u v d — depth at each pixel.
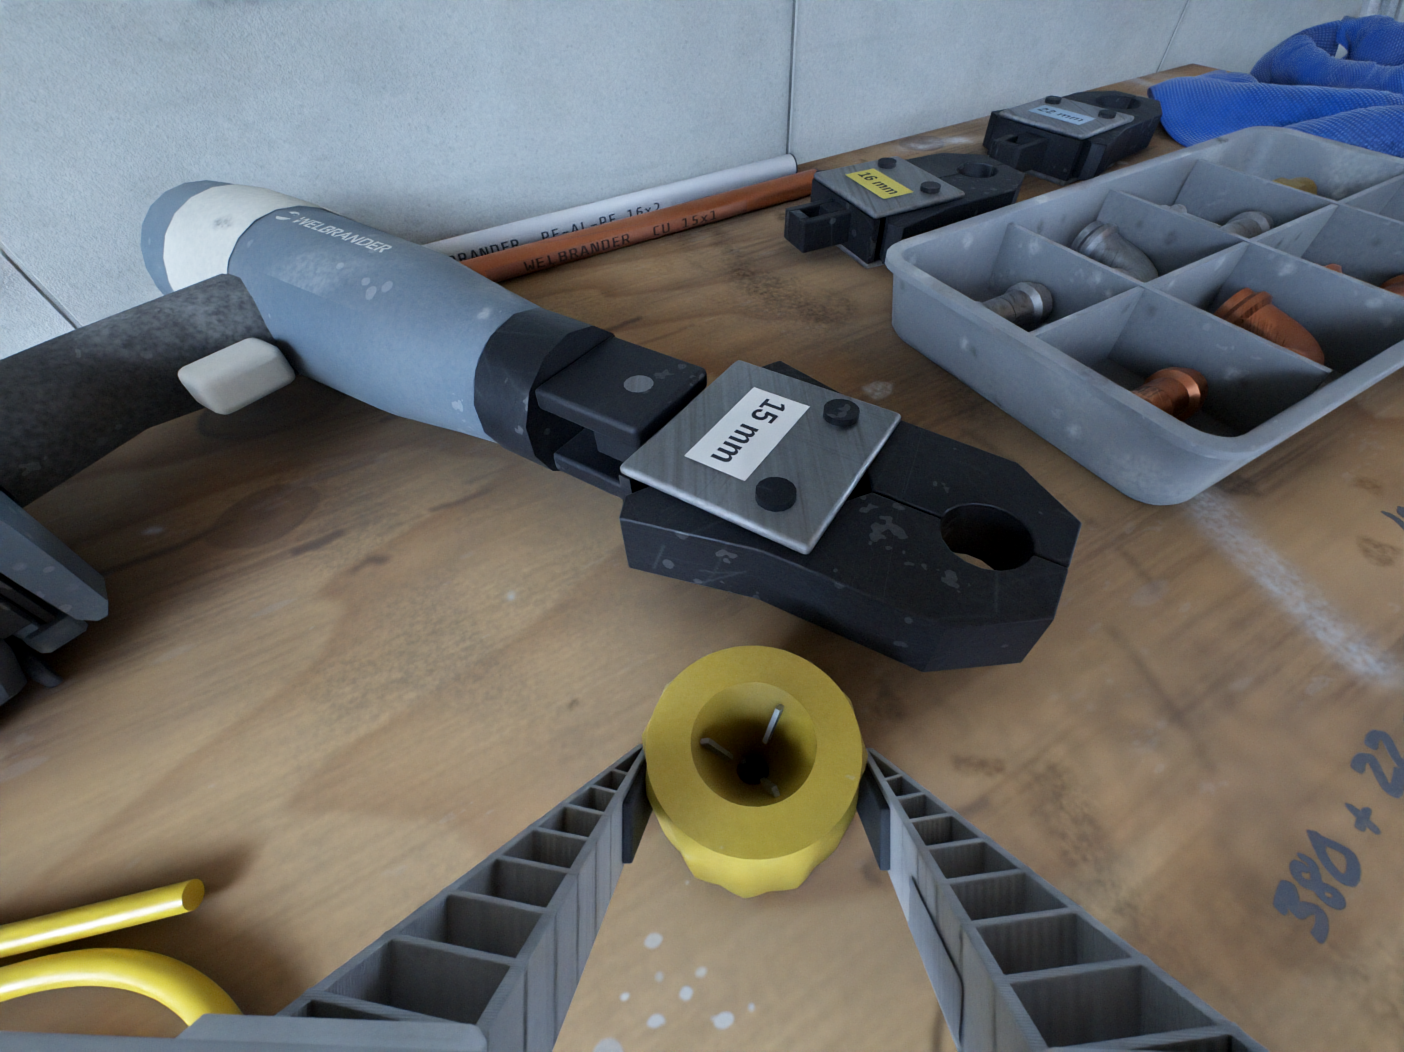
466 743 0.168
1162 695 0.172
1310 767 0.158
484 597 0.200
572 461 0.204
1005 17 0.454
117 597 0.203
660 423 0.183
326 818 0.156
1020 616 0.138
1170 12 0.536
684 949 0.136
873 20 0.404
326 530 0.220
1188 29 0.562
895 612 0.141
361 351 0.210
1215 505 0.218
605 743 0.167
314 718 0.174
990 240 0.294
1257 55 0.640
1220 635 0.184
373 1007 0.059
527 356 0.188
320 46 0.279
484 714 0.173
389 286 0.206
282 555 0.213
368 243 0.216
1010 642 0.144
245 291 0.226
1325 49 0.457
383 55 0.292
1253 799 0.154
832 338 0.294
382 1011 0.059
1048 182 0.409
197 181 0.263
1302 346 0.243
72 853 0.152
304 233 0.224
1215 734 0.165
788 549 0.151
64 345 0.200
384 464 0.243
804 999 0.130
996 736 0.166
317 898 0.144
